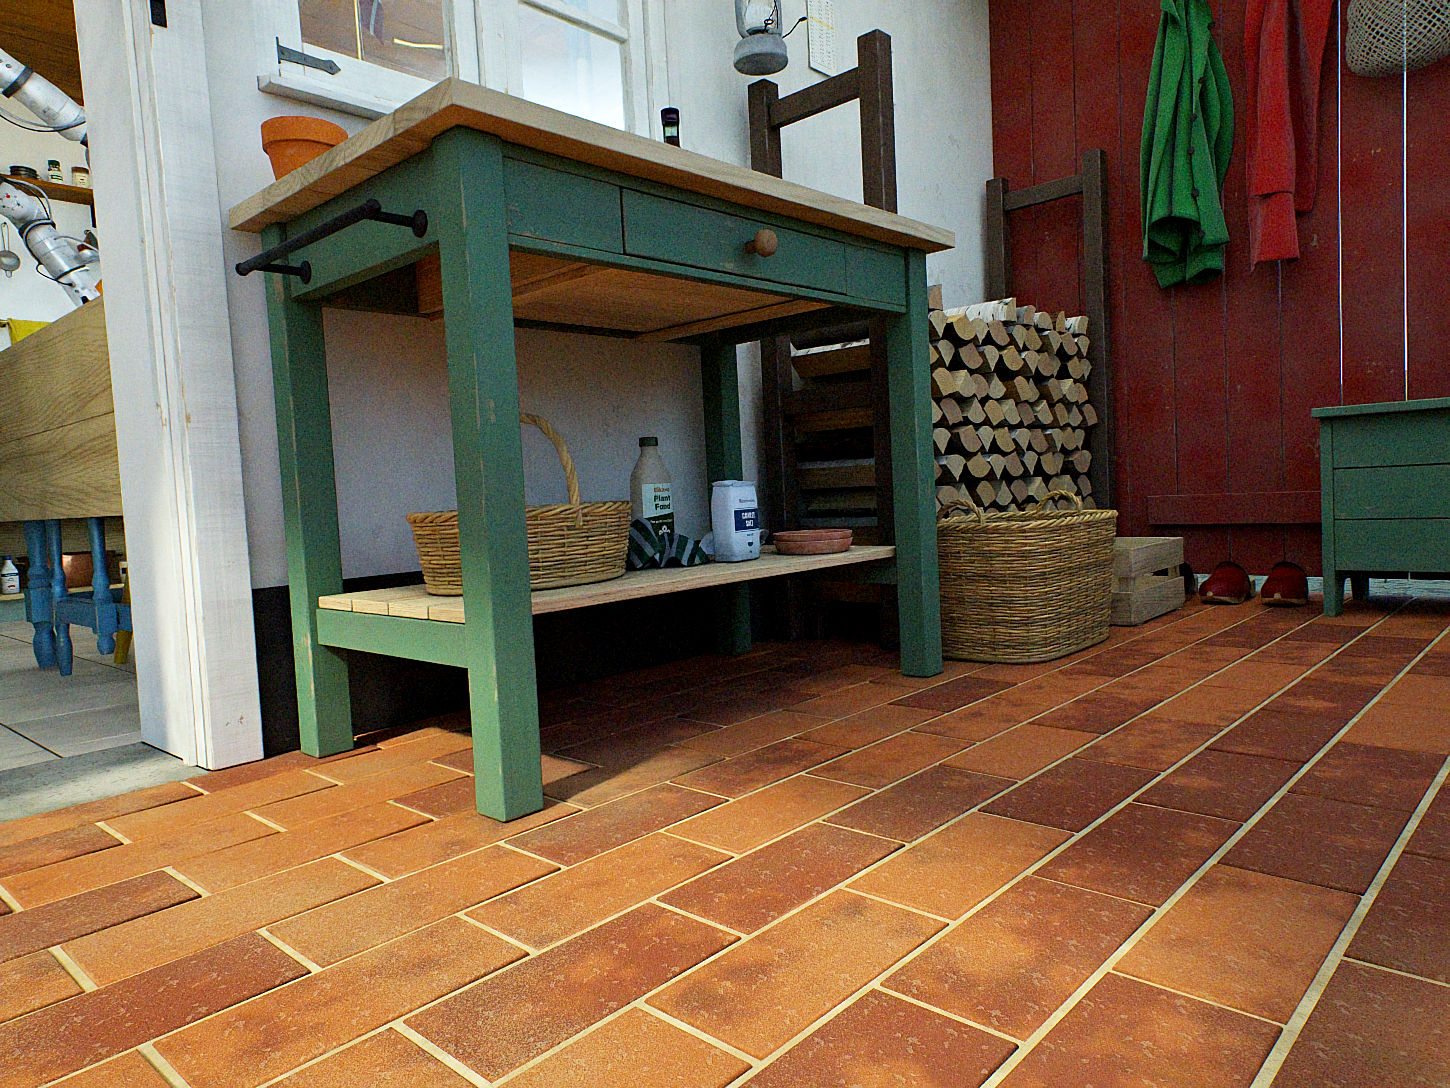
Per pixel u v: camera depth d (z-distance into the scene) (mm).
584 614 1806
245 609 1351
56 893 928
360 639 1265
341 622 1299
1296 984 652
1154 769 1124
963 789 1079
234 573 1341
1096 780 1090
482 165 1026
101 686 2038
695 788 1138
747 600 2012
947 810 1014
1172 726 1295
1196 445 2638
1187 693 1475
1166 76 2482
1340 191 2378
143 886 932
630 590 1254
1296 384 2468
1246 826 943
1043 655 1752
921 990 666
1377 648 1743
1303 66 2389
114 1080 617
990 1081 570
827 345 2117
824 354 2094
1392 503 2017
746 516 1558
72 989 740
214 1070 620
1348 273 2378
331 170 1135
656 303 1514
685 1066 594
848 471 2080
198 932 822
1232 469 2583
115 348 1470
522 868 918
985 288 2955
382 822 1071
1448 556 1961
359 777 1256
